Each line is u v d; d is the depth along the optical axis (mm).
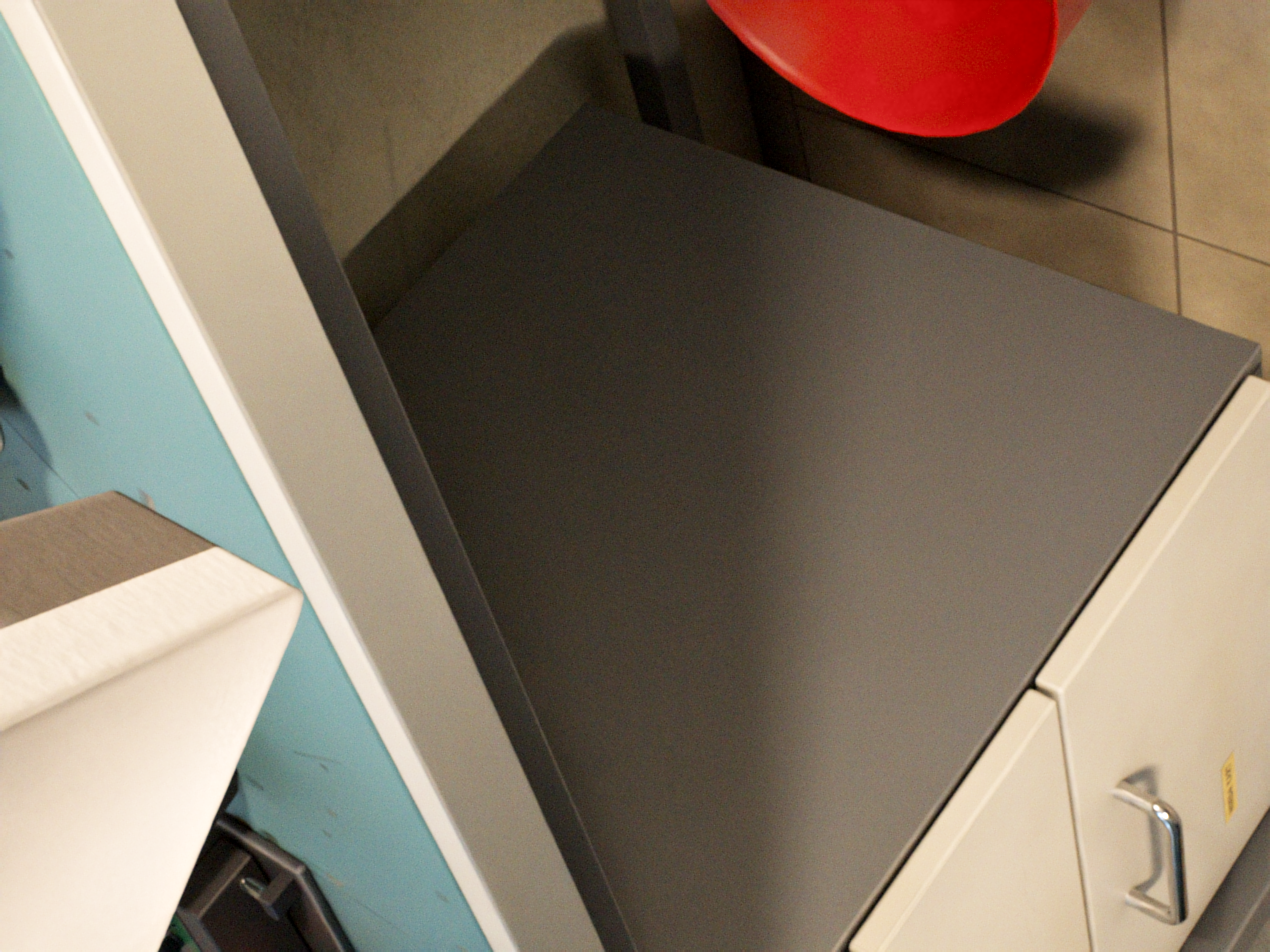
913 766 1217
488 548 1366
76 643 65
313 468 586
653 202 1513
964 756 1214
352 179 1568
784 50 1360
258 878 850
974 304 1402
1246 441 1317
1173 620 1327
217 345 543
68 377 610
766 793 1226
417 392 1454
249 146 581
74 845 68
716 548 1331
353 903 832
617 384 1423
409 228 1632
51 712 60
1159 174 1660
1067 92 1657
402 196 1614
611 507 1365
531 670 1306
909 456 1342
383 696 651
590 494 1375
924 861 1184
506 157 1690
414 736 664
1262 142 1575
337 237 1576
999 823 1224
